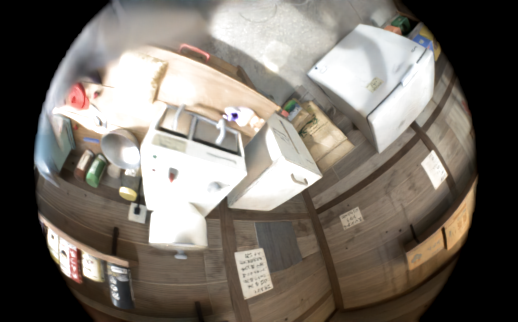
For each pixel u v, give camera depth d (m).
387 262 0.532
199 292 0.404
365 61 0.505
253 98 0.384
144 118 0.330
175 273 0.404
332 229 1.058
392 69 0.351
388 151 0.775
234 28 0.614
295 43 0.759
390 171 0.741
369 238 0.752
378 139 0.613
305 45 0.771
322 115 0.987
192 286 0.407
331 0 0.343
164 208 0.335
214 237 0.636
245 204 0.678
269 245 0.801
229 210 0.795
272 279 0.648
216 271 0.523
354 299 0.581
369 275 0.605
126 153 0.387
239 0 0.414
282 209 1.109
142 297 0.230
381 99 0.449
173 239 0.284
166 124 0.281
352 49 0.578
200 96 0.341
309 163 0.591
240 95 0.368
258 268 0.650
